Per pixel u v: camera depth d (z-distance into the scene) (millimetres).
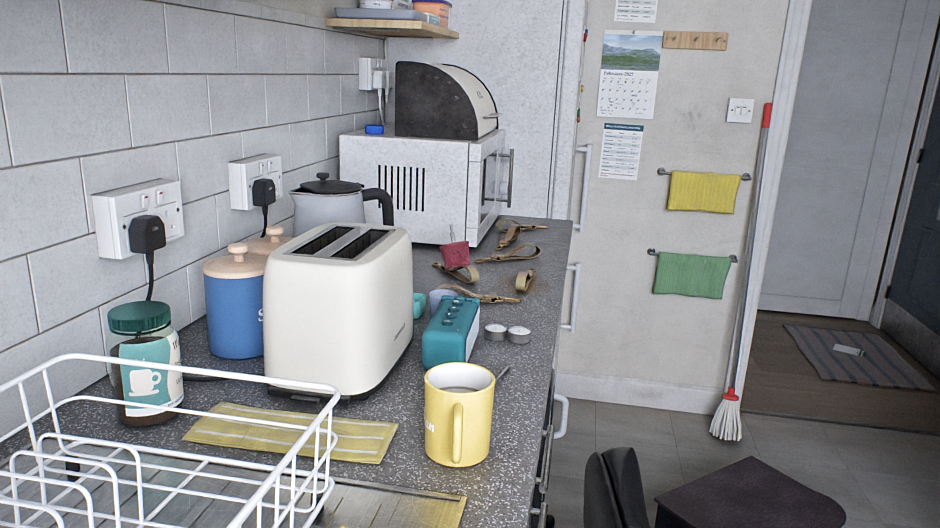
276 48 1325
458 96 1574
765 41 2329
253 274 960
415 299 1218
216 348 990
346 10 1538
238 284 955
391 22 1526
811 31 3540
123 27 894
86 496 530
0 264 738
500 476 733
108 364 925
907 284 3514
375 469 736
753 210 2422
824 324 3825
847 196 3735
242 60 1202
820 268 3871
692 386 2725
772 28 2314
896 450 2529
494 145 1765
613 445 2481
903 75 3511
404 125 1618
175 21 1002
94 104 855
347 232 1033
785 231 3850
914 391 3027
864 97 3581
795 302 3945
